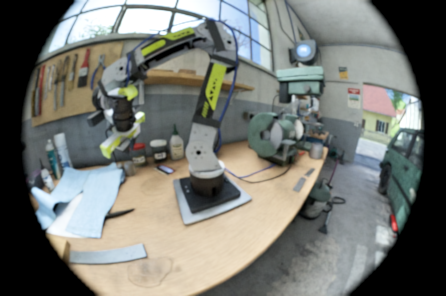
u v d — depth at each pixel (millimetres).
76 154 265
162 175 375
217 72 210
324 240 541
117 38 256
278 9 904
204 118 226
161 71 376
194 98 619
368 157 2071
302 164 471
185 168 443
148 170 395
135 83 216
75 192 140
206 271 98
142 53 159
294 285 239
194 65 567
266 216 218
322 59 2241
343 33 1046
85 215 103
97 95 152
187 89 582
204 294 269
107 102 174
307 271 317
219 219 216
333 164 2095
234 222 208
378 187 691
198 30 174
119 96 174
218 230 187
